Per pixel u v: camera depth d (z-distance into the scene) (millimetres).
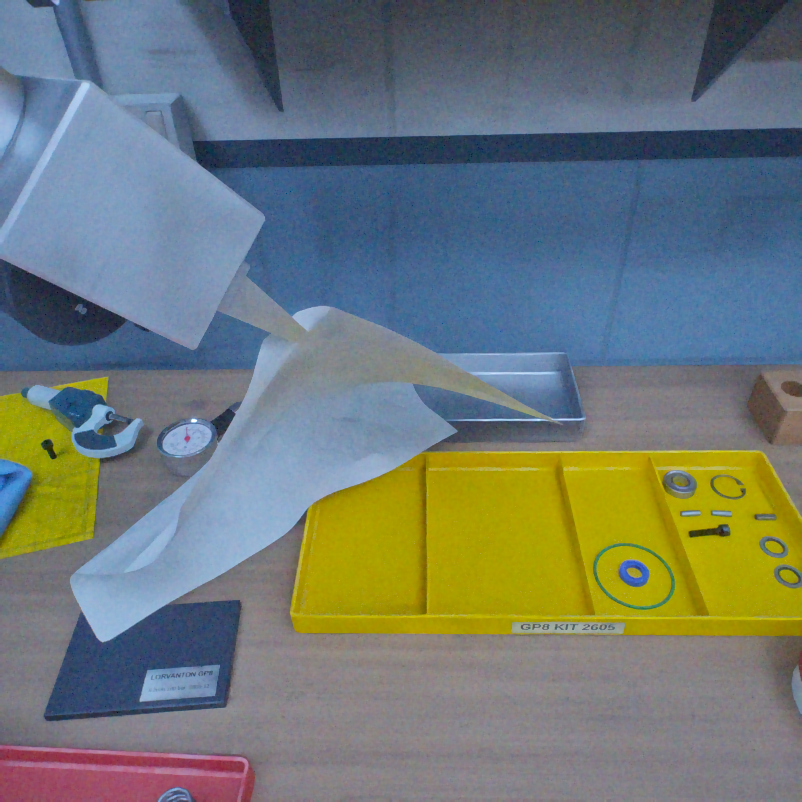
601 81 554
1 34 542
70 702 444
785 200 615
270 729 434
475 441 639
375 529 556
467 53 543
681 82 553
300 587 501
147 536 428
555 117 573
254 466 575
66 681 455
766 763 409
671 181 606
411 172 606
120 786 406
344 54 546
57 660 476
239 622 496
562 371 713
